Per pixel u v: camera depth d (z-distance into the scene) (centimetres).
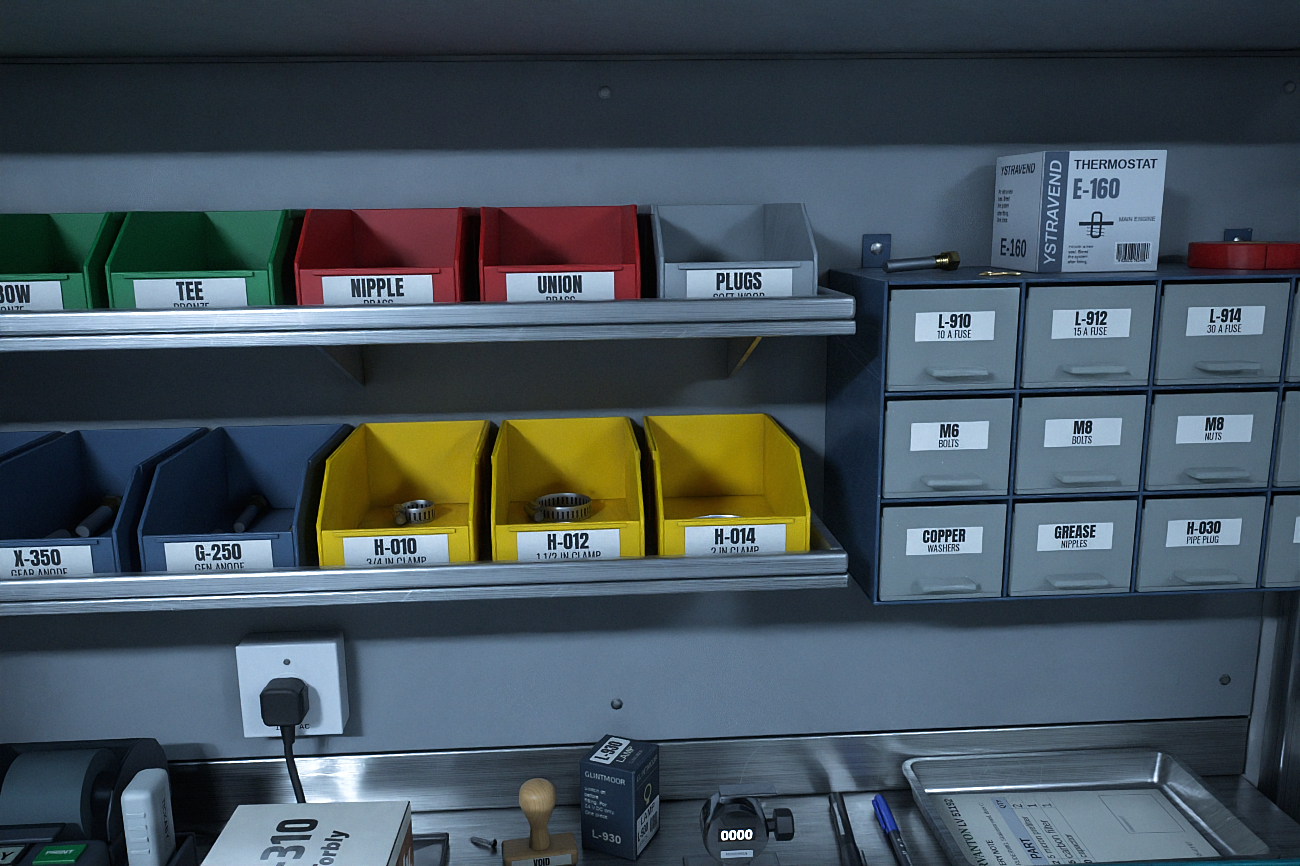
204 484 84.2
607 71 85.6
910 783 95.8
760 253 88.7
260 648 90.5
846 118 87.5
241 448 89.4
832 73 86.7
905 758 100.0
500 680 96.0
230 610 93.1
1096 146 89.2
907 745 99.8
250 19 68.7
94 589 70.7
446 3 64.4
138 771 85.3
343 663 93.5
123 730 94.8
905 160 88.5
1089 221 79.1
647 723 97.7
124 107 84.0
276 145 85.3
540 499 88.3
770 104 86.9
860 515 81.8
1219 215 91.1
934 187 89.1
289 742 90.4
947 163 88.8
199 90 84.1
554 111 86.0
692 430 91.5
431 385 90.0
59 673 93.3
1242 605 98.9
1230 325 75.8
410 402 90.2
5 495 76.9
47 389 88.2
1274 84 89.1
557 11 67.4
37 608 70.7
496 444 80.7
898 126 87.9
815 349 91.4
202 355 88.4
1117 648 99.0
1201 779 95.4
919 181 89.0
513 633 95.1
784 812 87.4
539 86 85.6
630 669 96.5
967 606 97.2
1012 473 77.4
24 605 70.6
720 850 86.1
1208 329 75.8
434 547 73.1
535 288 69.8
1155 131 89.3
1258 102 89.3
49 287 68.0
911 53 88.1
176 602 71.2
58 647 92.8
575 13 68.2
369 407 90.1
